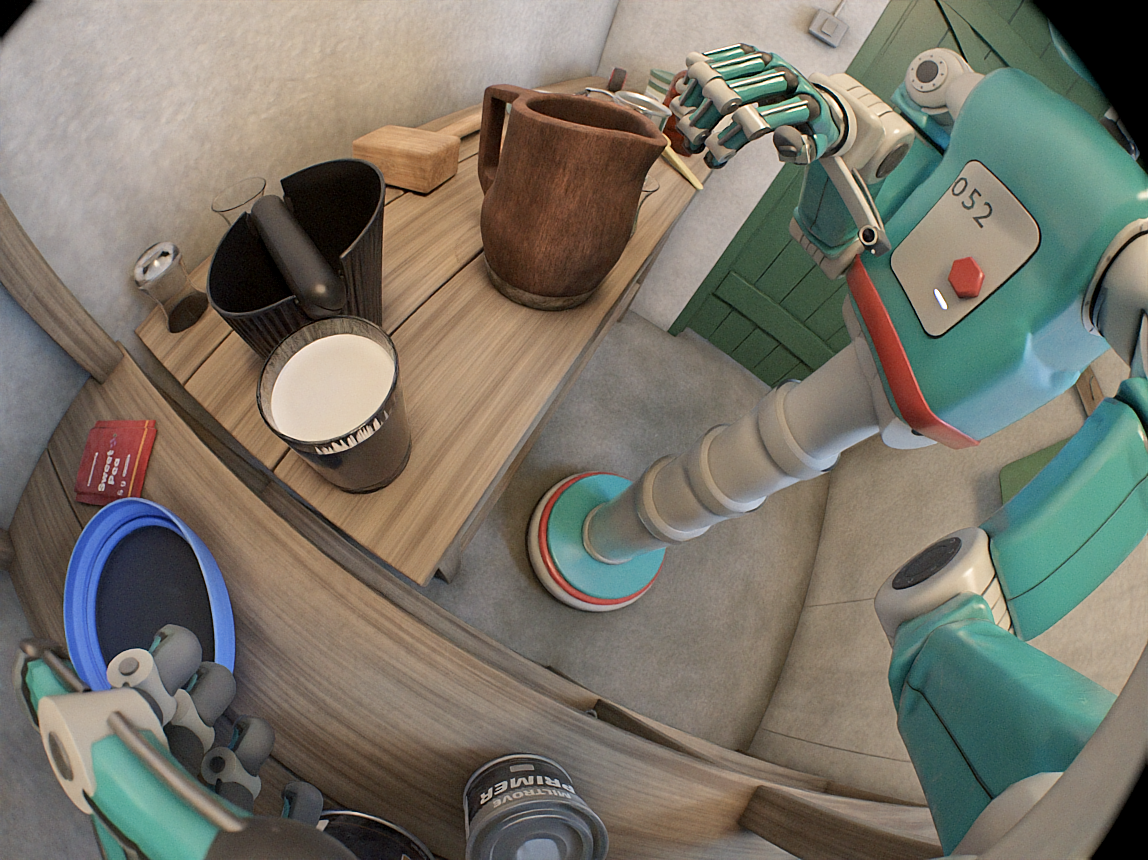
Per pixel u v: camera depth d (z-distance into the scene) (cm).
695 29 50.1
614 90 66.9
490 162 28.6
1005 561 8.6
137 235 20.8
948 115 9.0
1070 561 5.0
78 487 18.8
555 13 43.6
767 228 96.2
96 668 14.2
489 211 26.7
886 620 13.9
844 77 9.7
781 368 136.9
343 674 20.7
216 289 19.3
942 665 7.2
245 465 53.6
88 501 18.9
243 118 22.7
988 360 12.2
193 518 21.6
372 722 19.9
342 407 19.1
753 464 41.8
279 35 17.2
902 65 27.5
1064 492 5.8
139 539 19.6
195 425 39.1
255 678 19.1
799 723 85.3
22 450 15.9
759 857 18.7
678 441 131.4
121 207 17.0
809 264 96.6
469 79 46.1
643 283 135.1
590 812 14.3
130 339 26.8
